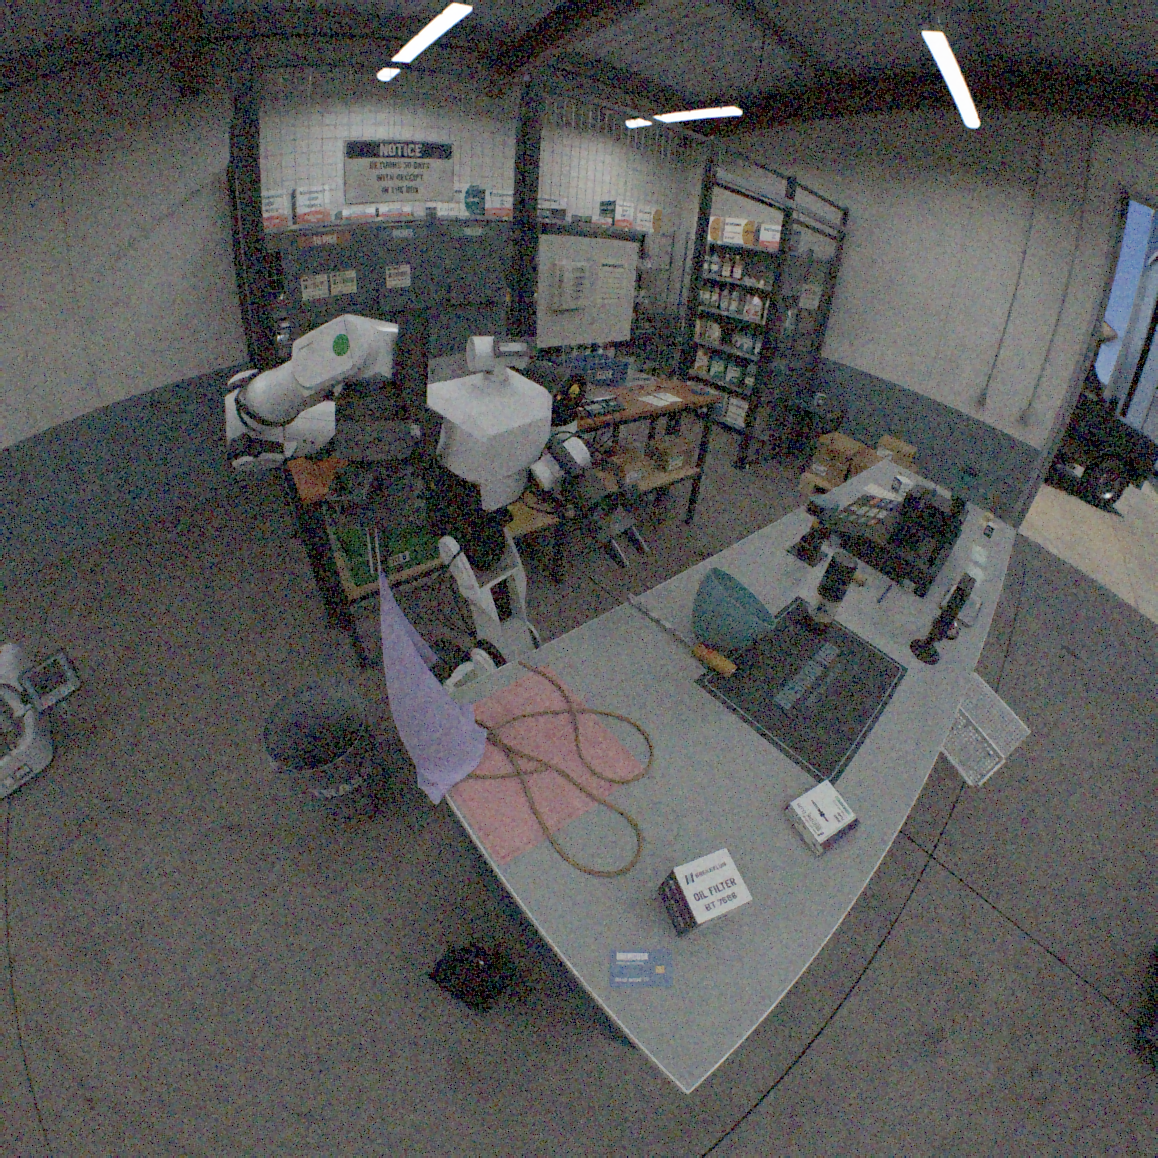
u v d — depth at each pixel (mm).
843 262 3450
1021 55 1244
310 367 427
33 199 1171
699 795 715
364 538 2026
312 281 1394
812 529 1259
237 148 954
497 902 1143
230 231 2263
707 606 909
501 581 1257
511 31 2224
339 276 1443
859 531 1304
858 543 1292
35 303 1542
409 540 2105
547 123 3133
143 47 1000
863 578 1187
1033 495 2960
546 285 2012
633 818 681
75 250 1581
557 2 1885
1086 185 1517
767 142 3386
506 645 1266
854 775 737
